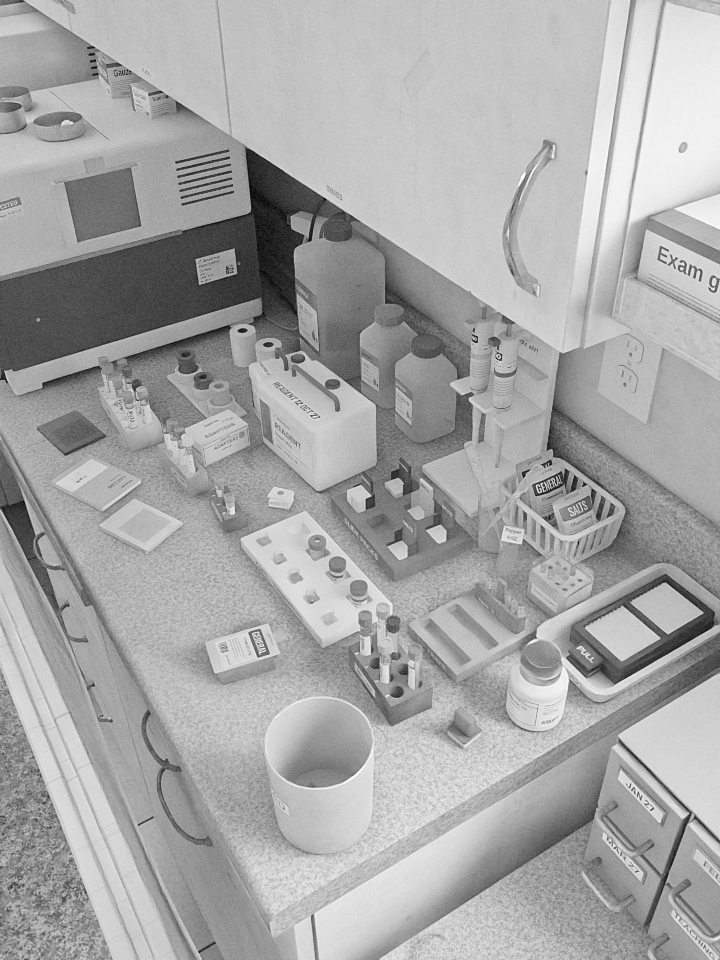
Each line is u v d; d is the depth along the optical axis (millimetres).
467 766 953
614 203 637
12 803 1053
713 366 631
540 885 989
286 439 1305
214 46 1029
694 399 1044
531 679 946
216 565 1186
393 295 1521
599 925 955
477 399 1224
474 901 977
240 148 1458
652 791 845
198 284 1547
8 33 1559
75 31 1436
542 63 610
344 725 899
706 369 637
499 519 1243
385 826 903
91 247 1415
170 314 1550
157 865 1840
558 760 992
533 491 1186
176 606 1133
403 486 1247
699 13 582
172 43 1127
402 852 910
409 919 1018
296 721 893
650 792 848
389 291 1532
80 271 1426
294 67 892
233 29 975
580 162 612
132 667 1067
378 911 964
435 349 1299
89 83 1593
